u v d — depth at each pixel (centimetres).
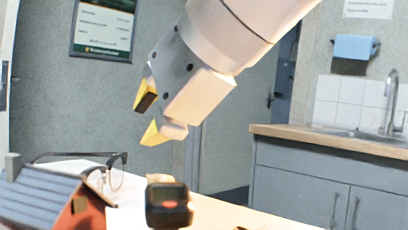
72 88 165.1
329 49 204.1
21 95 136.7
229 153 294.3
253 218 34.8
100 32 171.9
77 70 165.3
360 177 147.8
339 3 197.8
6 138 77.4
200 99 26.8
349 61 201.5
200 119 28.6
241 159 311.9
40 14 134.3
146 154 228.3
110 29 177.7
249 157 322.8
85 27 161.7
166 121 26.7
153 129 27.6
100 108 186.1
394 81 195.2
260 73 310.5
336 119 208.4
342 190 151.2
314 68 208.9
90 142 184.3
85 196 19.5
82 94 172.2
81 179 18.6
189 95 25.8
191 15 23.4
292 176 157.8
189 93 25.7
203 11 23.1
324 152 151.2
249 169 326.6
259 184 164.1
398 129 189.9
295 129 157.2
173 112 26.2
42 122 151.9
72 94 166.0
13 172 17.7
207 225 30.8
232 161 300.4
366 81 199.3
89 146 184.1
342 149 148.4
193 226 30.0
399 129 189.6
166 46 27.3
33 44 135.8
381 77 197.2
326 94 208.1
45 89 149.3
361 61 199.3
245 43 25.0
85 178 18.8
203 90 26.2
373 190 146.9
